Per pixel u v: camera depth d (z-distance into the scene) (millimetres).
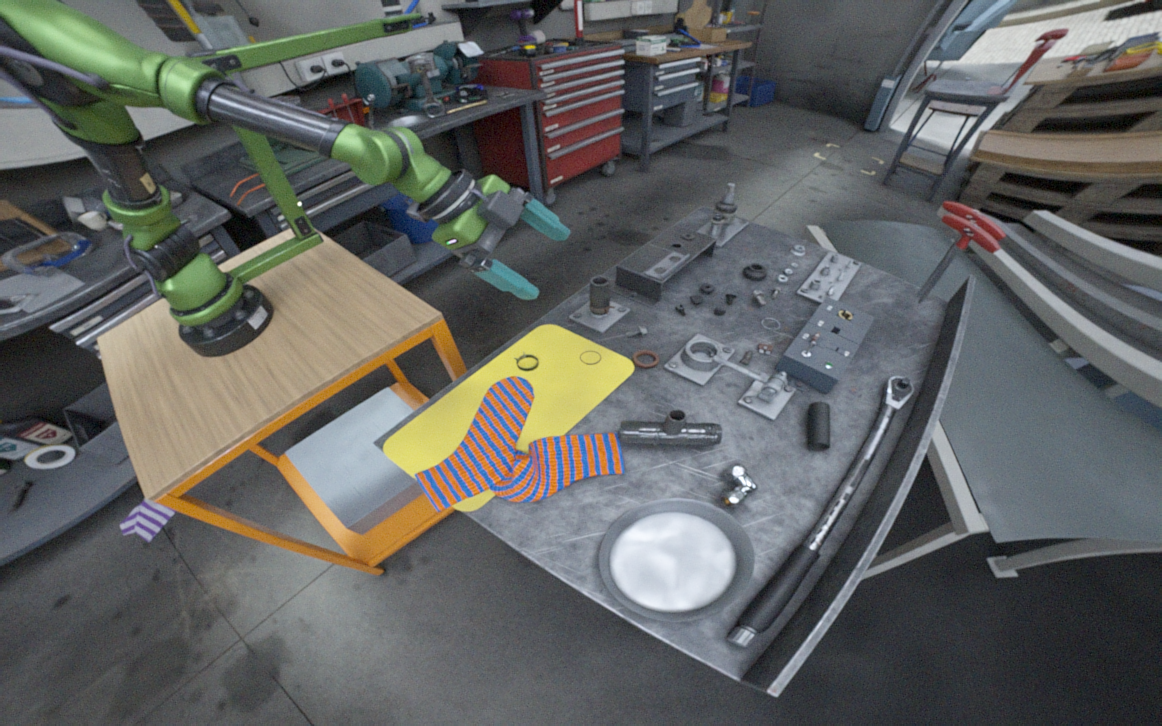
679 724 923
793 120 3563
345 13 1386
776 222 2346
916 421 497
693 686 992
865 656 986
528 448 528
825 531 436
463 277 2130
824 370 555
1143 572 1077
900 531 1223
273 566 1260
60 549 1281
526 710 973
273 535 774
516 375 625
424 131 1424
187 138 1301
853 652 998
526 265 2163
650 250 719
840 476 499
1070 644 973
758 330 659
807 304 692
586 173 2788
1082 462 694
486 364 642
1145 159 1871
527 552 468
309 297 766
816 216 2391
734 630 383
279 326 721
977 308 997
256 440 611
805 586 418
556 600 1189
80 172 1148
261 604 1171
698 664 1034
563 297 1999
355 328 704
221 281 638
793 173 2768
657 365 626
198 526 1345
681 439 521
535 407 589
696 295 699
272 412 603
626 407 584
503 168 2382
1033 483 683
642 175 2743
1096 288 1038
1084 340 868
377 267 1816
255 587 1208
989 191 2221
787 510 478
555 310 706
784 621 395
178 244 545
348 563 1054
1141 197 2018
